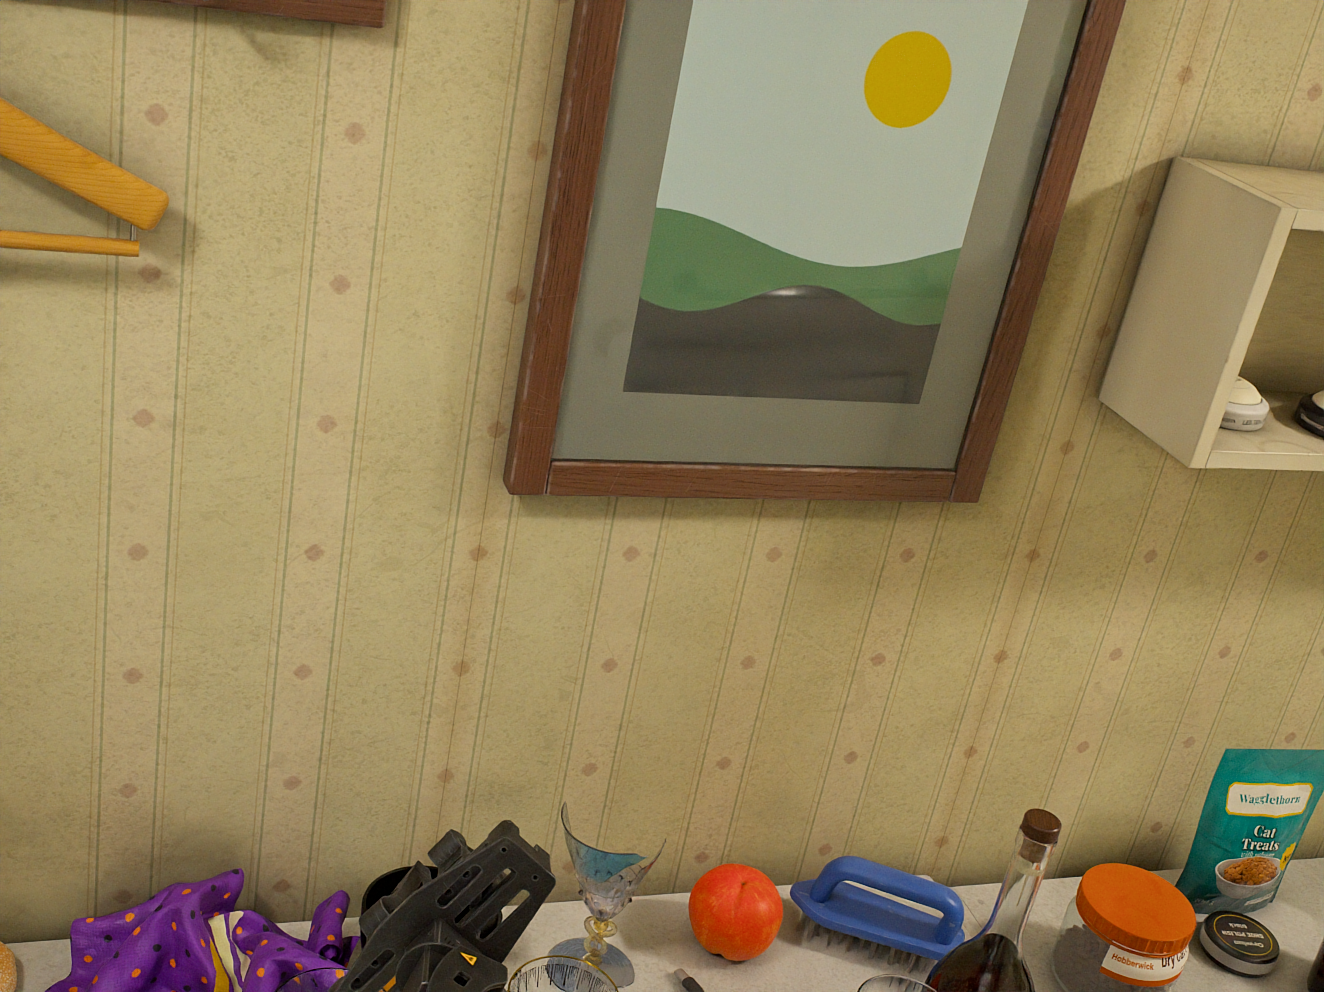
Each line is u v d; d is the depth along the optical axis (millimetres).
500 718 1347
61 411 1109
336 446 1185
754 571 1356
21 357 1083
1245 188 1211
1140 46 1233
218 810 1304
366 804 1346
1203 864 1595
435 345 1171
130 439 1134
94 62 1010
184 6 1011
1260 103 1291
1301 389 1441
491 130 1109
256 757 1291
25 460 1117
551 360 1177
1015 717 1533
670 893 1503
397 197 1111
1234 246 1217
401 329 1157
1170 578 1510
